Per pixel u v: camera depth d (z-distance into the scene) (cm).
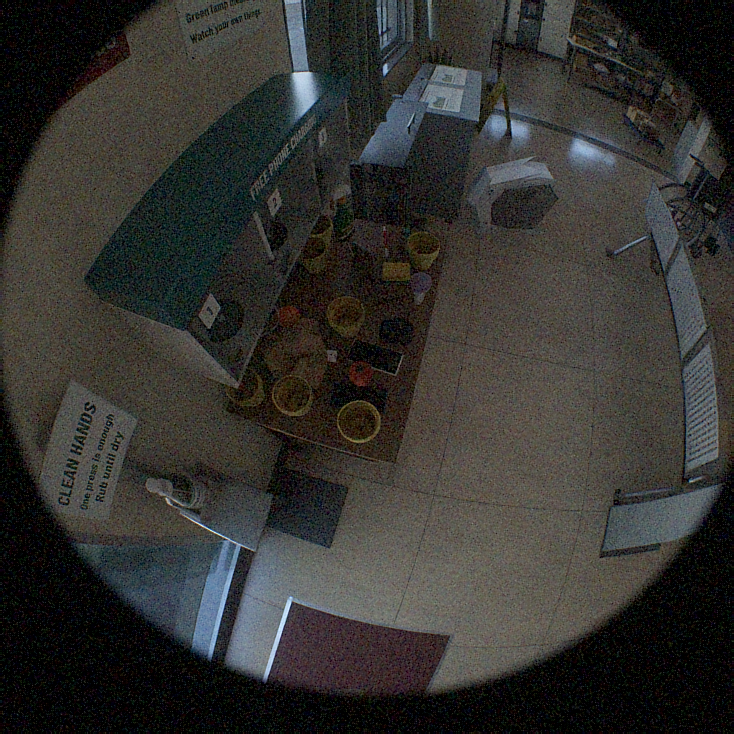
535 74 424.9
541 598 108.6
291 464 151.8
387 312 107.3
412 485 146.2
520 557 122.9
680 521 72.2
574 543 122.4
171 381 67.8
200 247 41.0
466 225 227.9
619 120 358.7
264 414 91.1
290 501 141.1
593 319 188.2
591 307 192.7
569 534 125.6
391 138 128.5
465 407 165.0
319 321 106.2
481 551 126.9
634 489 131.9
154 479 47.9
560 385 168.0
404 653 98.0
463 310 193.5
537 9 412.9
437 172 200.4
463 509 138.8
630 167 285.7
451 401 166.9
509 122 277.9
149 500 59.5
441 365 177.0
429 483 146.3
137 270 39.1
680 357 133.3
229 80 58.9
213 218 43.1
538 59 490.1
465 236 222.5
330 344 102.1
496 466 148.6
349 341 102.5
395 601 115.5
